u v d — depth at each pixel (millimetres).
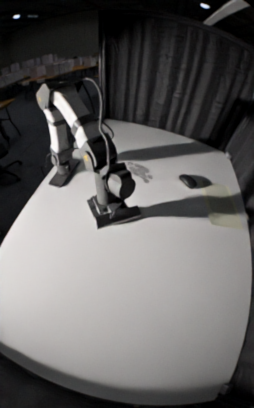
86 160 367
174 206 612
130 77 709
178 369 303
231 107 584
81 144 351
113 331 389
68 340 373
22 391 197
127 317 410
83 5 5053
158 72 621
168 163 753
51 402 194
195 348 335
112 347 362
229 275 452
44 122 2795
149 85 713
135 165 734
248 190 610
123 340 373
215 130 782
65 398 232
